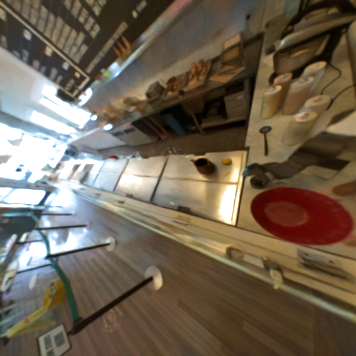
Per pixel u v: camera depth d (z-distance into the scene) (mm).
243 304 1098
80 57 1809
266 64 1021
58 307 2351
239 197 740
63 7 1313
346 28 593
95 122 3044
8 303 3476
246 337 1012
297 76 786
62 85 2443
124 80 2036
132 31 1396
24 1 1328
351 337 568
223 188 789
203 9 1130
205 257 1408
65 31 1523
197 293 1307
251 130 841
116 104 2666
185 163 1053
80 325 896
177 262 1547
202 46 1396
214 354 1064
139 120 2361
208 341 1116
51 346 767
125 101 2328
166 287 1492
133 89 2181
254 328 1009
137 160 1488
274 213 588
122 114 2120
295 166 328
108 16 1313
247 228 623
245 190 703
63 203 4574
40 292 2892
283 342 911
